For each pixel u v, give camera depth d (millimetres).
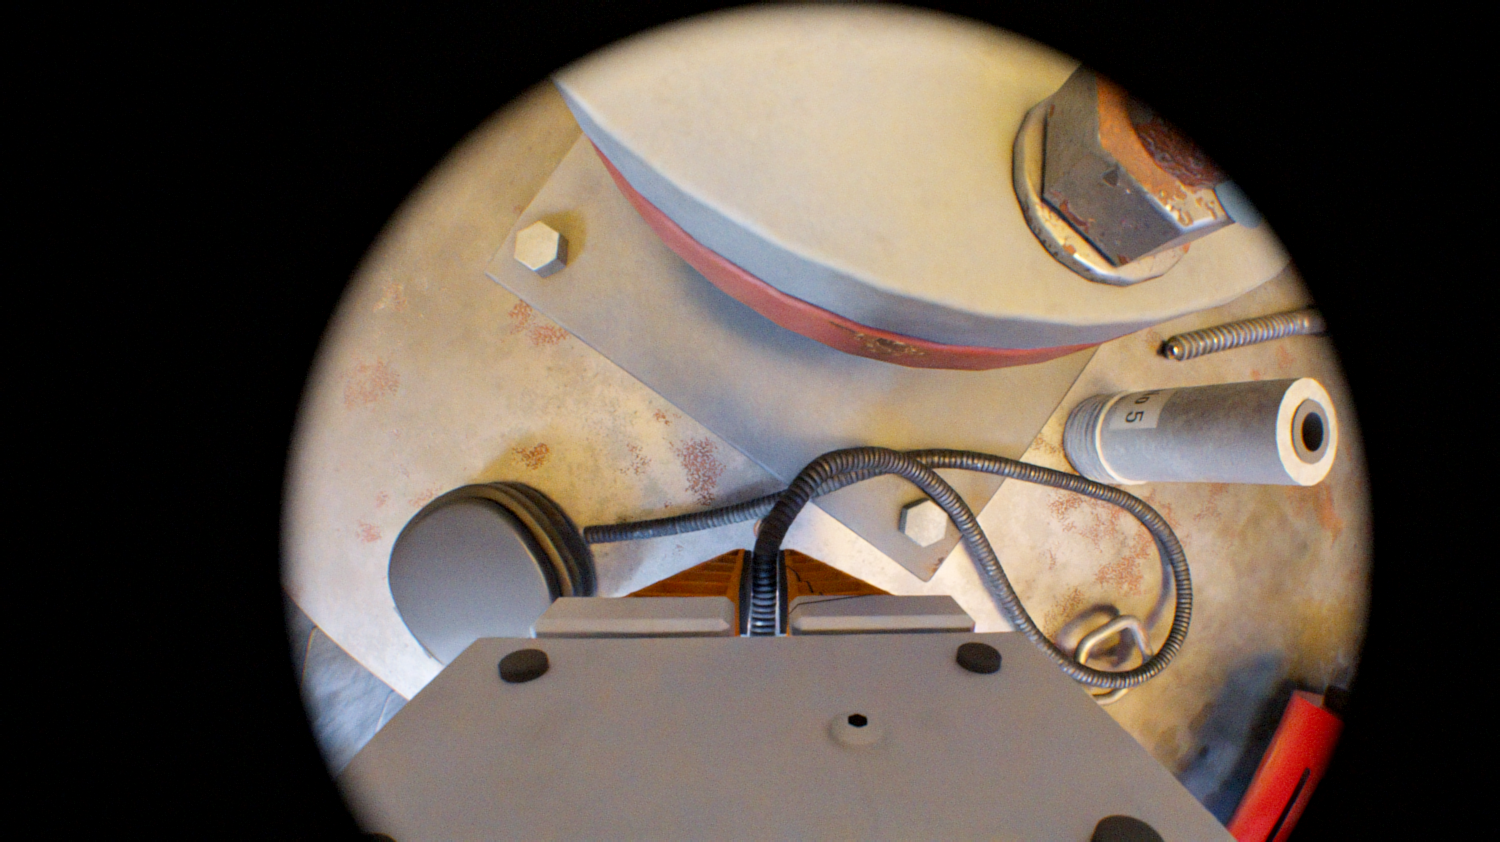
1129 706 235
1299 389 108
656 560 201
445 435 183
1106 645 227
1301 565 232
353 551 187
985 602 217
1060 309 62
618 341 173
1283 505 224
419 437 182
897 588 212
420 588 163
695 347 176
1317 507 227
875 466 157
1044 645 200
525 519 169
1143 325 67
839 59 53
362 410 177
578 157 159
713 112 54
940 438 190
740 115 54
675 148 54
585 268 167
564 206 162
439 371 179
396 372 177
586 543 190
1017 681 61
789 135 55
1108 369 203
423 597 163
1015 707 55
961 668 64
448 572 163
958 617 82
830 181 56
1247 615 233
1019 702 56
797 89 54
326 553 186
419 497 187
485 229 170
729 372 179
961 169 57
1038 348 83
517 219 162
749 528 202
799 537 204
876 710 54
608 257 167
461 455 186
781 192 56
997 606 218
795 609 83
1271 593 233
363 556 188
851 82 54
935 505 186
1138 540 219
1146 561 221
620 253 168
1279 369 211
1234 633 234
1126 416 168
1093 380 204
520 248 156
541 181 169
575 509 194
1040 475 191
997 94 56
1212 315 203
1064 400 204
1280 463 111
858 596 88
